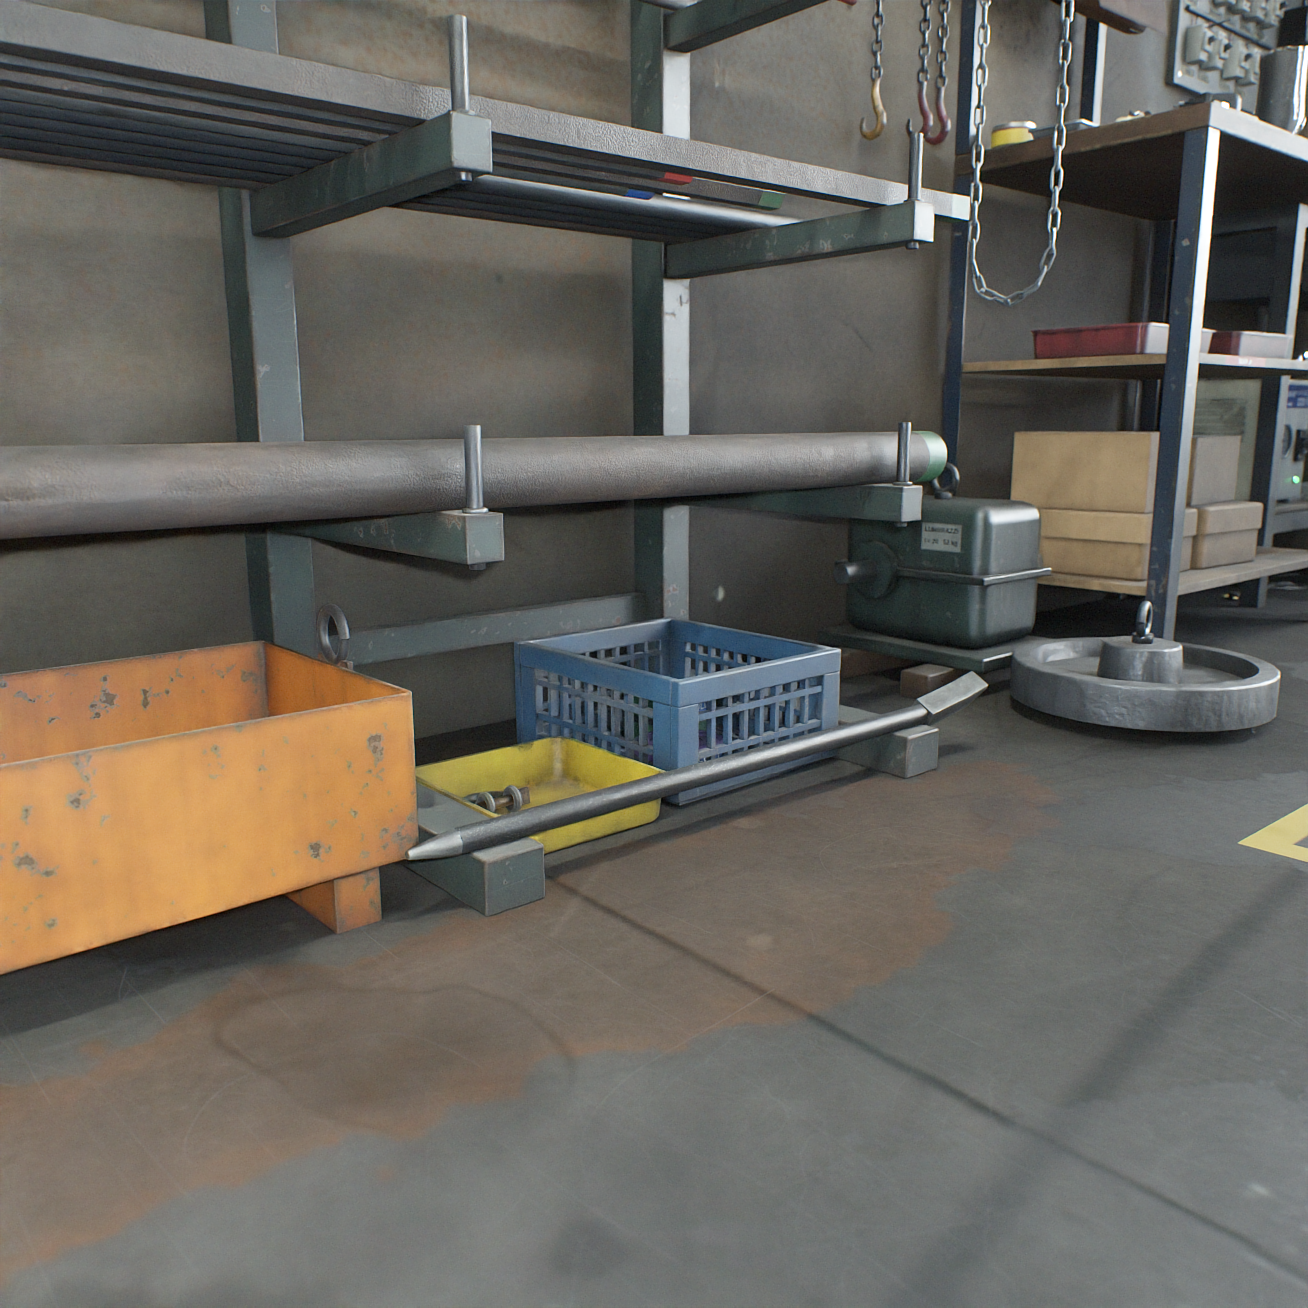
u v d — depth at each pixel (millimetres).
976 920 919
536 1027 761
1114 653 1527
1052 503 1937
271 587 1210
